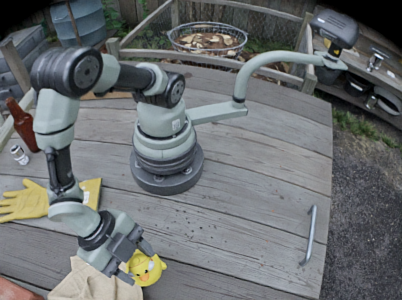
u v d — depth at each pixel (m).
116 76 0.280
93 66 0.229
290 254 0.674
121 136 0.735
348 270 1.663
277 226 0.687
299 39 1.164
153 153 0.566
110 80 0.276
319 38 1.372
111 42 0.821
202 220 0.687
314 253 0.675
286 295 0.658
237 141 0.732
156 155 0.569
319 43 1.352
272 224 0.687
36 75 0.210
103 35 1.554
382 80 1.306
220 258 0.671
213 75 0.788
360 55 1.359
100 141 0.737
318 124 0.752
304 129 0.746
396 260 1.682
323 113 0.764
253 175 0.711
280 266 0.669
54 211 0.368
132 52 0.888
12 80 1.172
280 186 0.706
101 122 0.747
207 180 0.707
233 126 0.745
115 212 0.452
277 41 1.924
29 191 0.679
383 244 1.700
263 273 0.666
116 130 0.739
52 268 0.667
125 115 0.751
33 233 0.684
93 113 0.756
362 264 1.670
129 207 0.693
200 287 0.660
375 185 1.783
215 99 0.763
